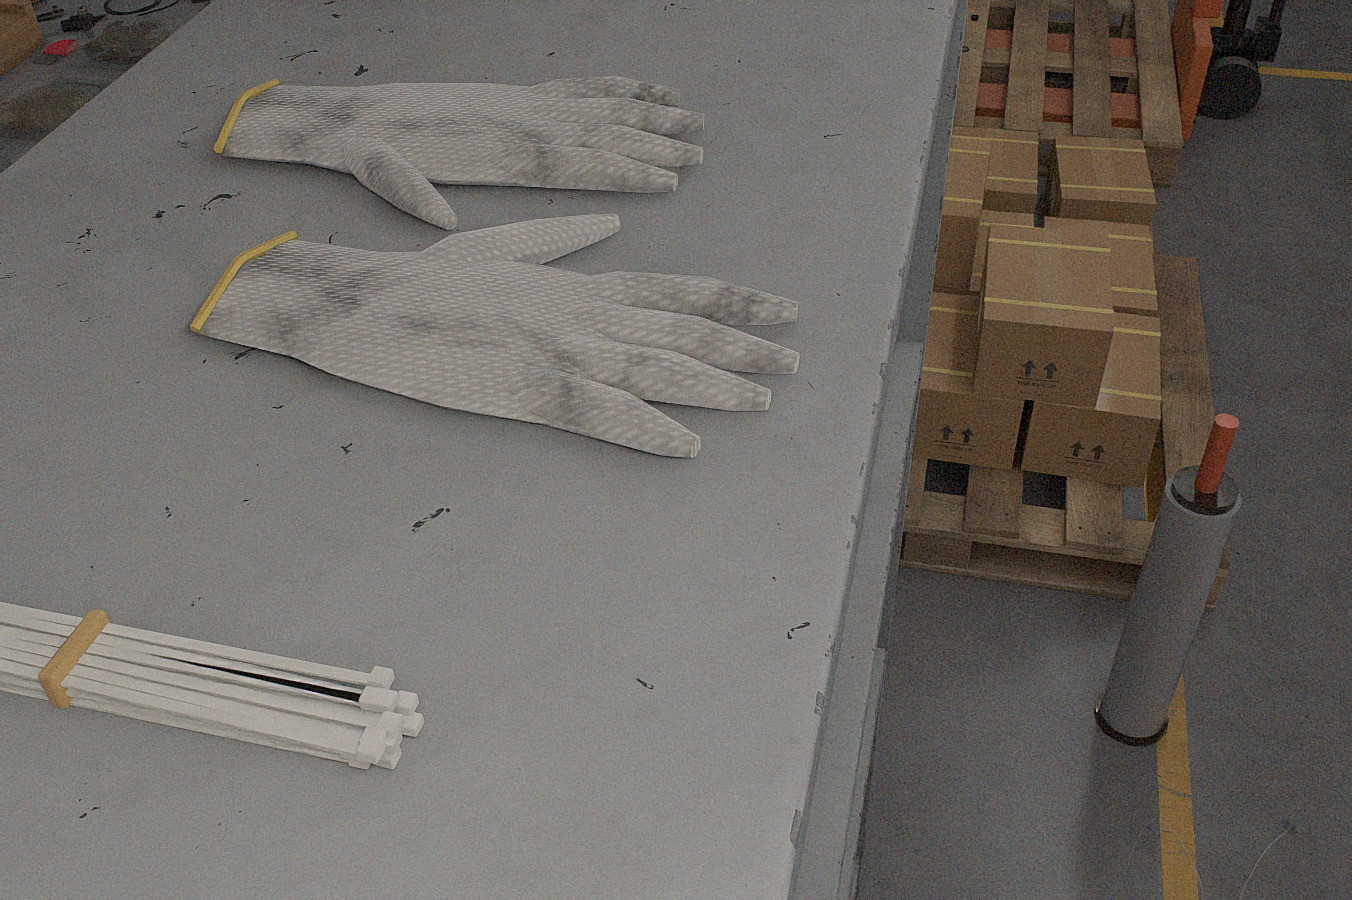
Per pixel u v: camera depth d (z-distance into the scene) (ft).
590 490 1.511
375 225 1.967
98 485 1.542
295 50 2.448
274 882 1.142
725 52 2.387
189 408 1.647
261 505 1.507
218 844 1.172
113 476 1.553
